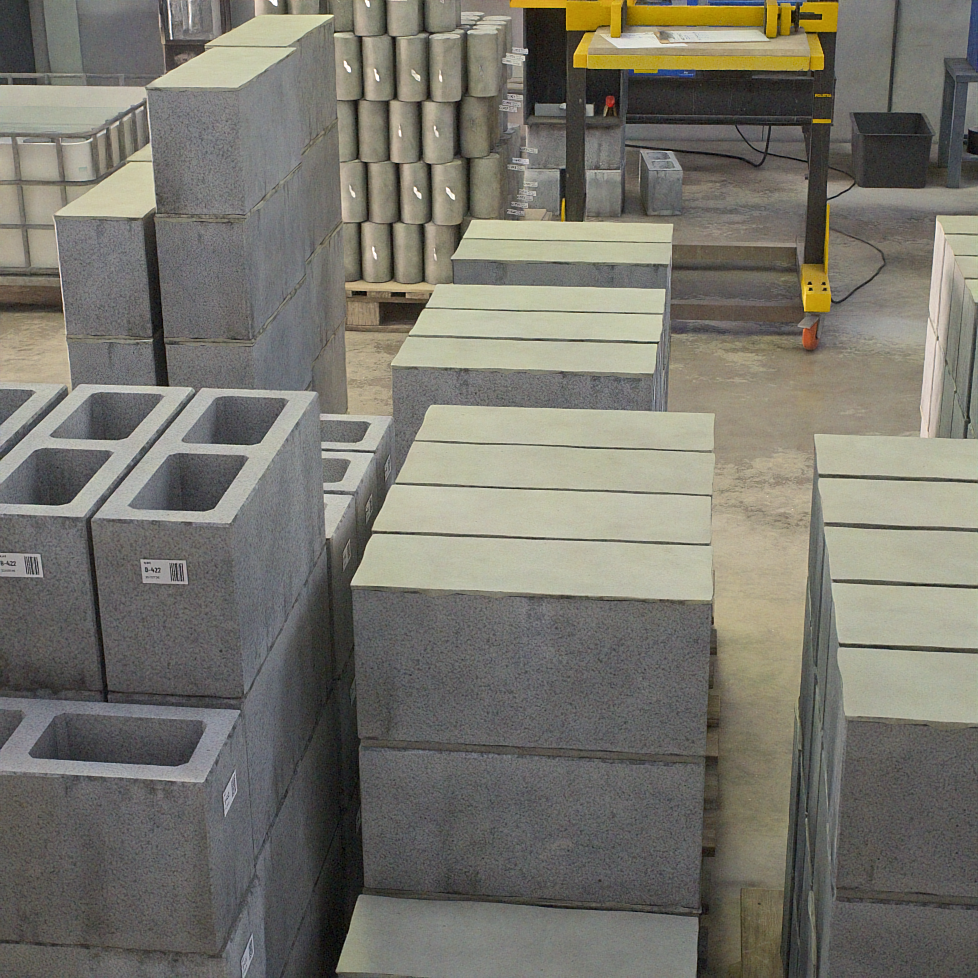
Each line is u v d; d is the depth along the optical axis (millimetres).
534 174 7443
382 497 2486
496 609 1951
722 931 2927
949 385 3229
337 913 2291
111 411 2085
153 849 1676
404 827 2070
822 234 5977
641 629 1940
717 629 3938
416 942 2019
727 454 4919
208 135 2683
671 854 2041
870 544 2047
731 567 4238
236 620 1752
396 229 5919
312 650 2089
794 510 4554
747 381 5491
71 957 1738
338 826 2276
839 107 8789
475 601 1951
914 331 5952
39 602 1772
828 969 1793
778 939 2668
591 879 2067
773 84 7652
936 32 8602
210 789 1660
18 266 6205
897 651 1802
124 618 1767
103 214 2762
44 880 1706
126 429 2092
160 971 1731
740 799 3297
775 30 5460
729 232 7213
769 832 3195
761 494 4655
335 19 5796
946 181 8027
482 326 2871
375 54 5700
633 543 2056
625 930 2036
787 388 5426
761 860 3114
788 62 5292
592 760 2009
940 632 1840
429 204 5907
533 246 3337
